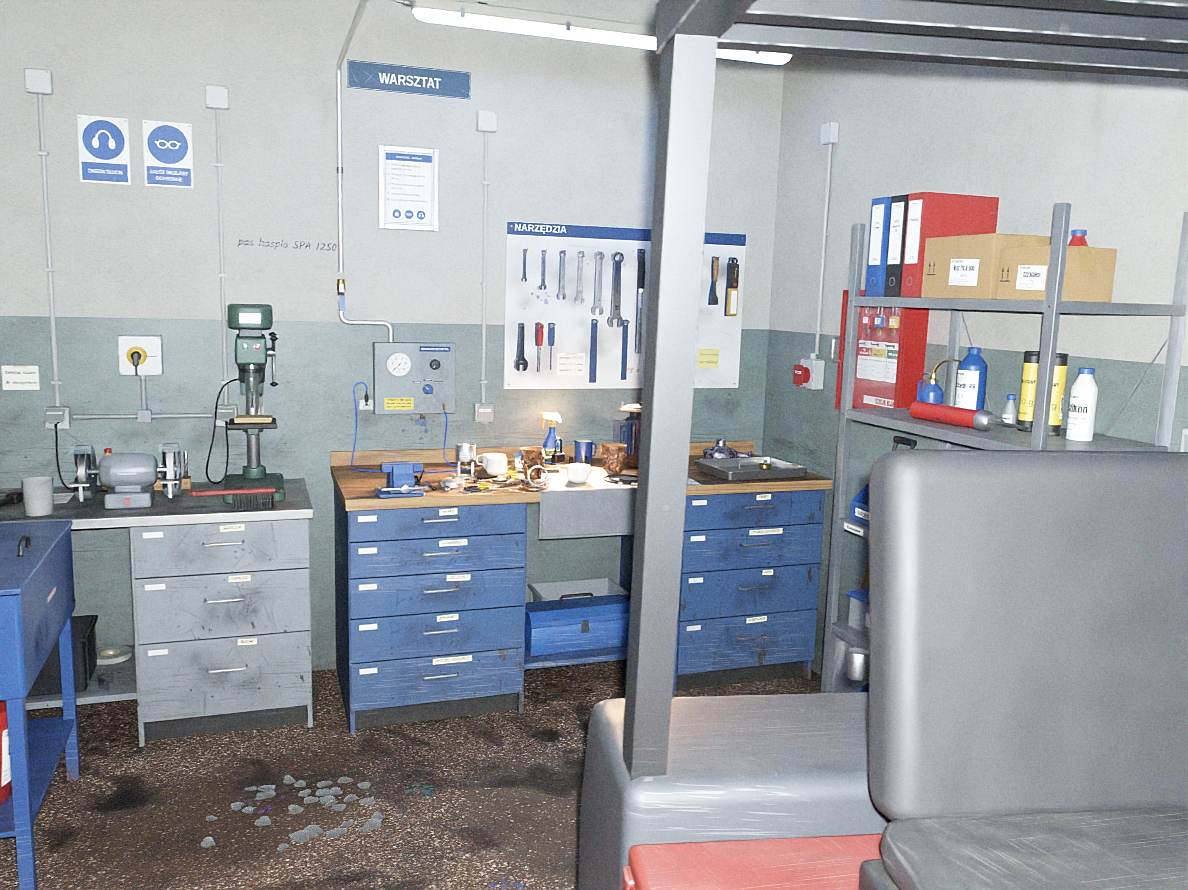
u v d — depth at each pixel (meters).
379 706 3.569
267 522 3.431
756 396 4.651
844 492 3.326
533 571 4.411
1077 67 1.262
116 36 3.540
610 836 1.431
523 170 4.110
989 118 3.211
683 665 3.972
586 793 1.714
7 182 3.498
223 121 3.700
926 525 1.143
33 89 3.446
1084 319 2.863
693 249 1.167
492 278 4.138
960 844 1.085
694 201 1.153
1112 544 1.173
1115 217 2.752
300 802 3.089
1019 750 1.153
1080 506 1.168
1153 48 1.159
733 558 3.971
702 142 1.137
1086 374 2.641
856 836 1.341
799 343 4.360
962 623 1.146
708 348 4.513
